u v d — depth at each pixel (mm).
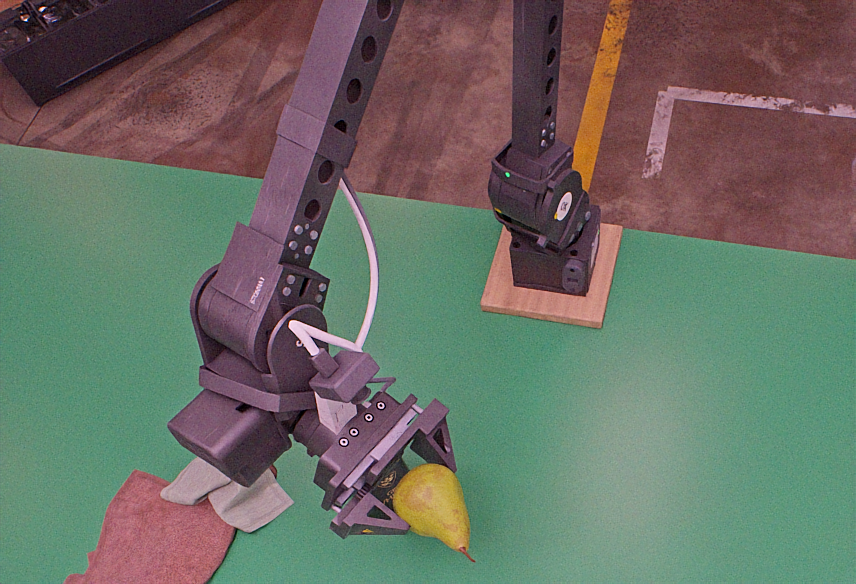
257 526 811
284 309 494
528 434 856
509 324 918
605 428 856
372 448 575
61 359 919
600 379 883
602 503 819
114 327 935
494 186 766
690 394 871
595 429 856
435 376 892
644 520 810
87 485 848
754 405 862
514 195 755
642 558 793
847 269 936
